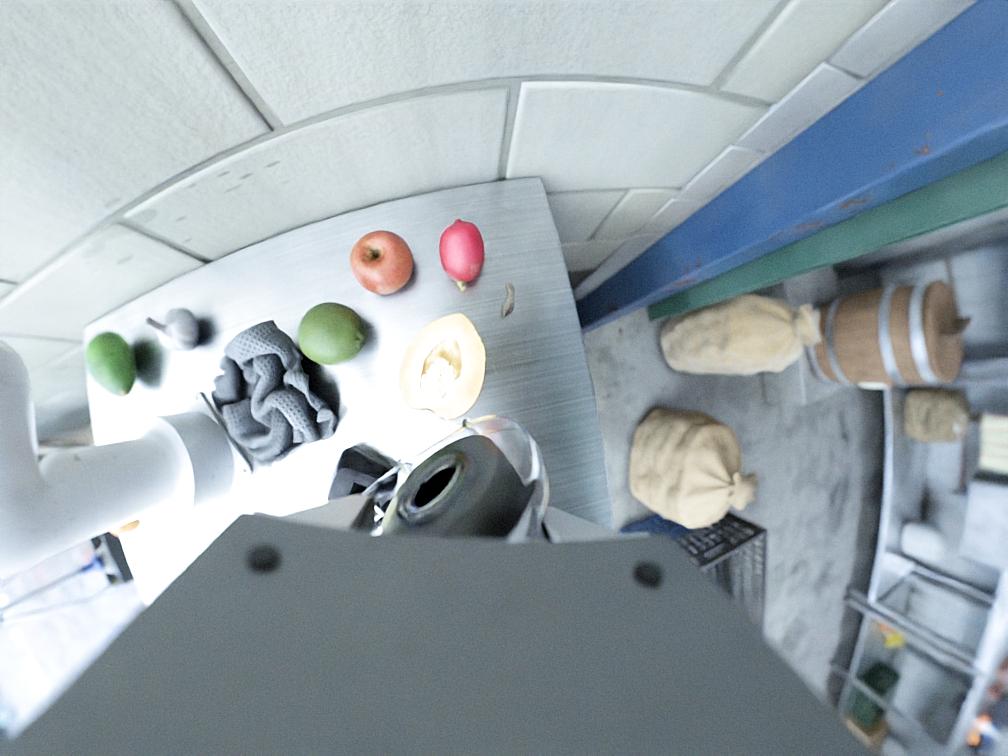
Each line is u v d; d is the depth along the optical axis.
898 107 0.100
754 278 0.376
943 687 0.781
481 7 0.132
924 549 0.963
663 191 0.422
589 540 0.068
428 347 0.306
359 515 0.096
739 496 0.722
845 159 0.154
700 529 1.014
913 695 0.944
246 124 0.171
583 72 0.197
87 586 1.095
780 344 0.749
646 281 0.543
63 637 1.070
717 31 0.143
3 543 0.083
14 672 1.012
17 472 0.099
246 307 0.331
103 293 0.276
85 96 0.086
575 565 0.059
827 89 0.174
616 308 0.690
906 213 0.153
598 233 0.572
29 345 0.276
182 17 0.081
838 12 0.100
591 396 0.351
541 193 0.346
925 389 0.985
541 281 0.347
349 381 0.339
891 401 1.096
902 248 0.848
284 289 0.333
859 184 0.151
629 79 0.207
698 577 0.054
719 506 0.795
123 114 0.110
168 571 0.326
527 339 0.347
